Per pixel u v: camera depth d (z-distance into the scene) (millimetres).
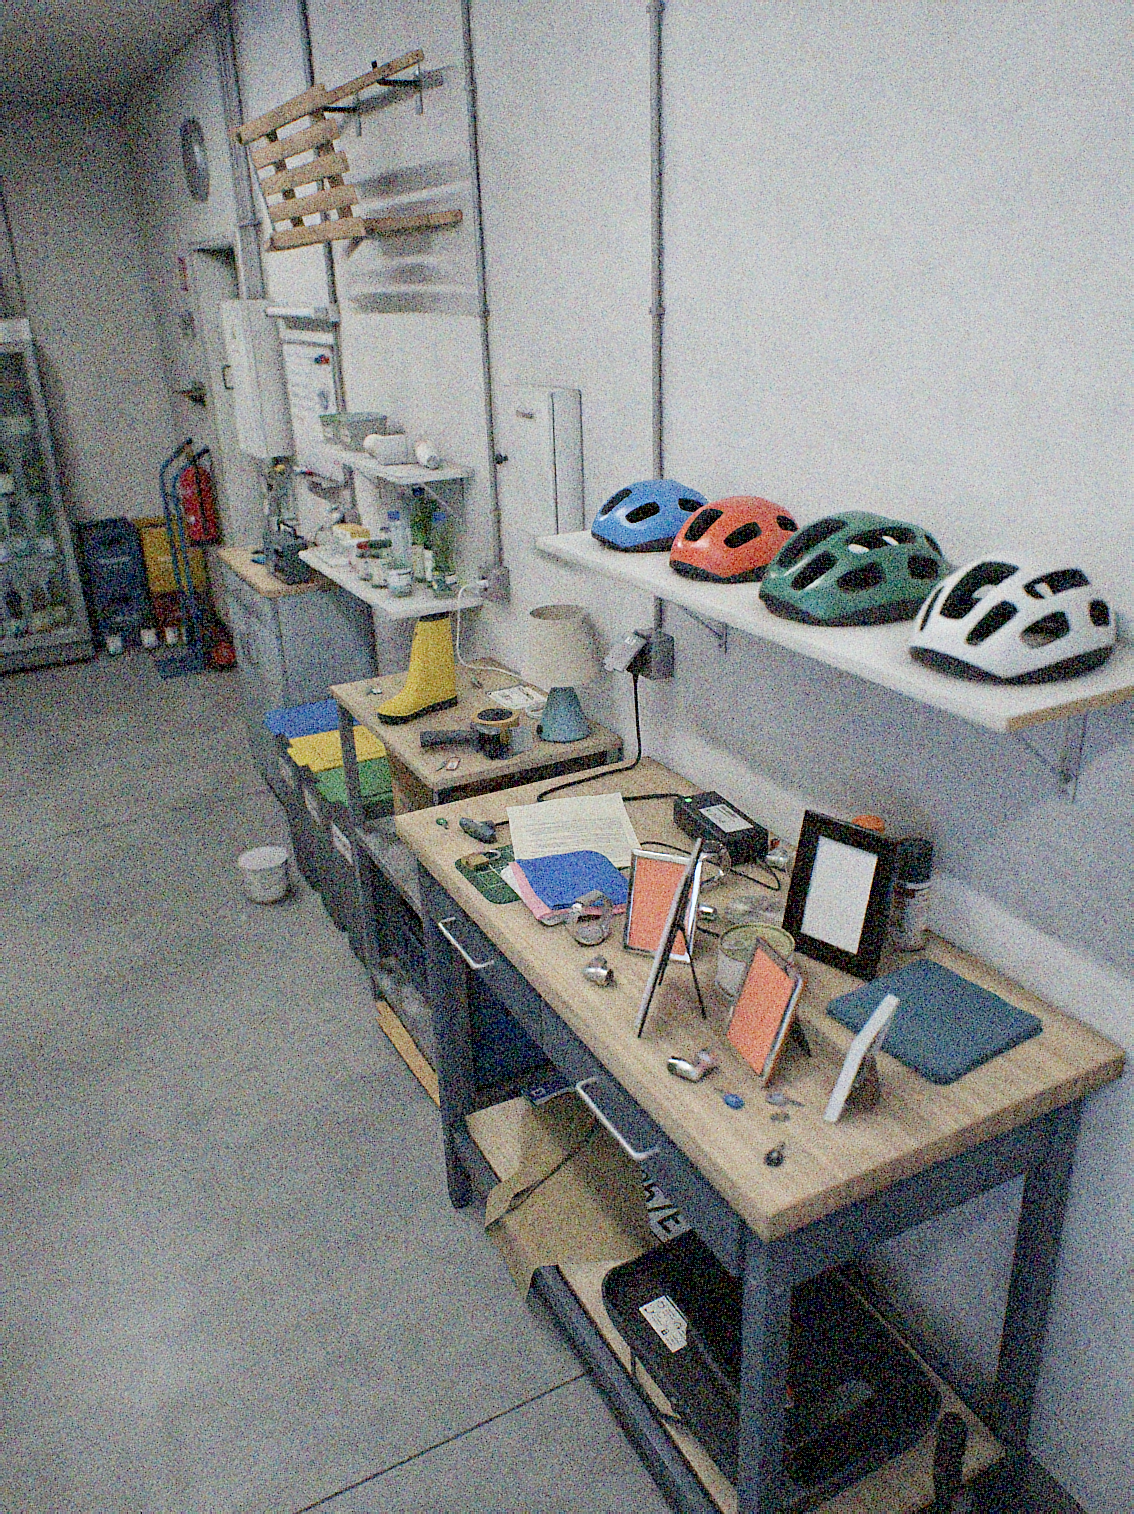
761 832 1920
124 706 5529
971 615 1213
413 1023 2909
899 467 1594
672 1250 2041
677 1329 1914
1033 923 1549
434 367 2988
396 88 2835
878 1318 1864
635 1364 1840
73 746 5064
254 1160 2618
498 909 1822
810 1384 1811
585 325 2266
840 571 1418
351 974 3308
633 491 1865
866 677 1305
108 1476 1932
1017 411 1400
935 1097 1374
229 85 3992
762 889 1849
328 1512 1861
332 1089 2839
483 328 2643
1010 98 1319
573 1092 2481
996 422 1431
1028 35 1282
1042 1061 1428
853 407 1649
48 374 6195
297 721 3630
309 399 4014
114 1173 2596
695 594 1604
